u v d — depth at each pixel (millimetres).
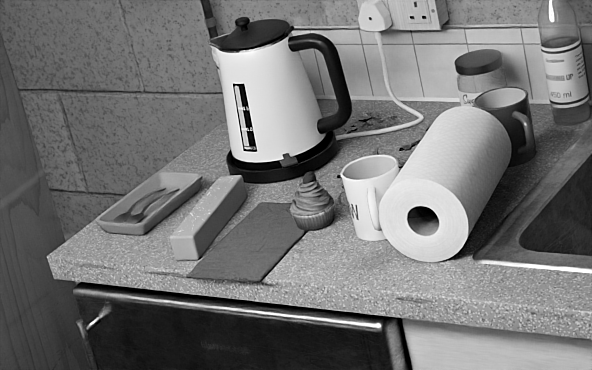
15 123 3145
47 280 3246
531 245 2122
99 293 2354
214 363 2283
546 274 1980
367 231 2168
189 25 2822
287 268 2157
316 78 2708
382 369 2104
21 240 3176
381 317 2087
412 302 2019
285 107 2407
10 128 3134
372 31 2530
